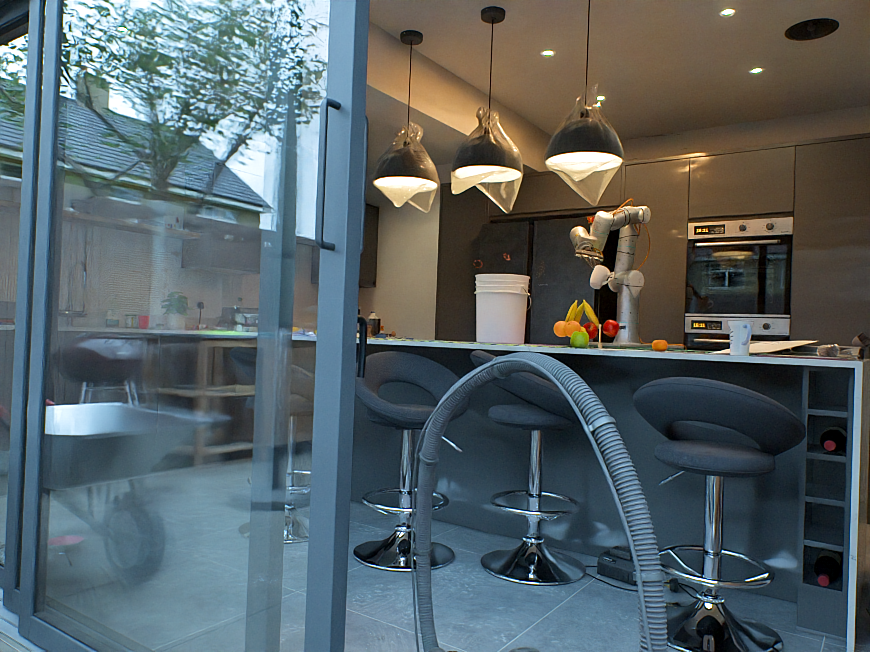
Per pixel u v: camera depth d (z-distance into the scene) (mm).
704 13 3143
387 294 6429
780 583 2515
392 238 6416
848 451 2166
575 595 2484
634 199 4460
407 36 3437
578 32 3385
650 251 4389
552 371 933
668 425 2211
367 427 3692
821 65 3669
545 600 2426
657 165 4380
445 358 3411
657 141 4998
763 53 3547
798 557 2237
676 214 4301
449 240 5298
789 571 2499
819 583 2158
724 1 3026
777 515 2528
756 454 2086
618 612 2343
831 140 3818
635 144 5093
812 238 3859
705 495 2217
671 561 2744
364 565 2719
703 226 4203
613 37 3426
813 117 4417
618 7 3117
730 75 3851
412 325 6247
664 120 4671
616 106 4429
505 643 2073
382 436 3630
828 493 2284
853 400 2162
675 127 4813
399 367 3060
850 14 3101
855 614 2092
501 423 2687
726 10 3098
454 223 5276
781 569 2515
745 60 3642
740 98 4203
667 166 4343
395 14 3268
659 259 4354
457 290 5240
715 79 3917
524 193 4931
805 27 3302
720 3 3045
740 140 4668
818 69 3723
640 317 4413
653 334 4361
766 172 4007
